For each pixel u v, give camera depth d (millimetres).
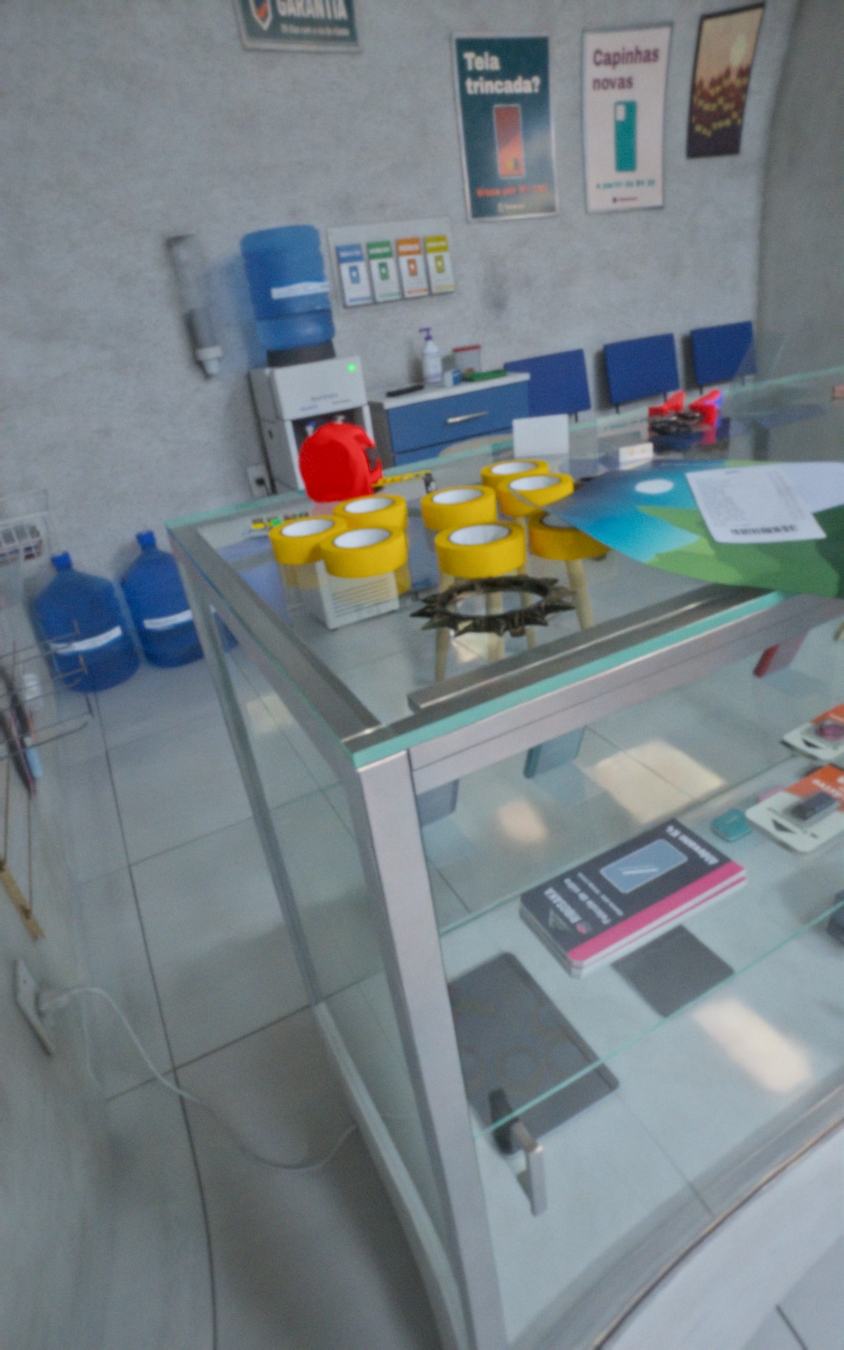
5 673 1556
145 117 2252
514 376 2720
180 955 1427
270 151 2440
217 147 2365
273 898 1537
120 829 1824
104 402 2497
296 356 2405
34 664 2191
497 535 484
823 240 3243
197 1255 950
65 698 2552
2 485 2443
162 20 2208
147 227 2360
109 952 1454
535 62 2722
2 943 938
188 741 2173
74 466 2526
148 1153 1071
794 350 3556
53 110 2158
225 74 2307
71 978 1244
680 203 3241
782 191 3341
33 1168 789
